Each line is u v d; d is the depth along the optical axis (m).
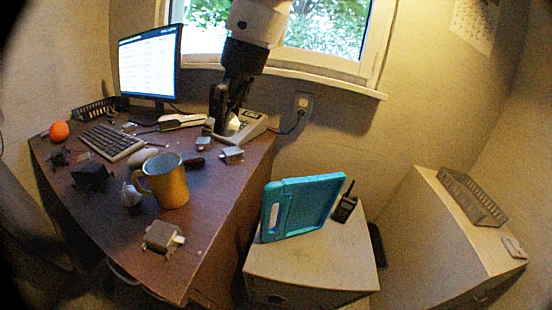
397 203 0.761
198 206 0.291
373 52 0.516
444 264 0.347
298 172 0.852
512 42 0.259
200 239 0.232
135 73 0.499
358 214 0.577
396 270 0.576
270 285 0.378
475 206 0.359
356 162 0.767
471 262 0.253
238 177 0.395
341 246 0.447
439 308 0.346
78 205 0.176
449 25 0.365
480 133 0.540
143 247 0.172
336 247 0.442
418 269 0.453
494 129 0.498
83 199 0.193
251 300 0.593
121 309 0.341
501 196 0.409
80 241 0.254
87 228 0.154
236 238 0.410
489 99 0.447
